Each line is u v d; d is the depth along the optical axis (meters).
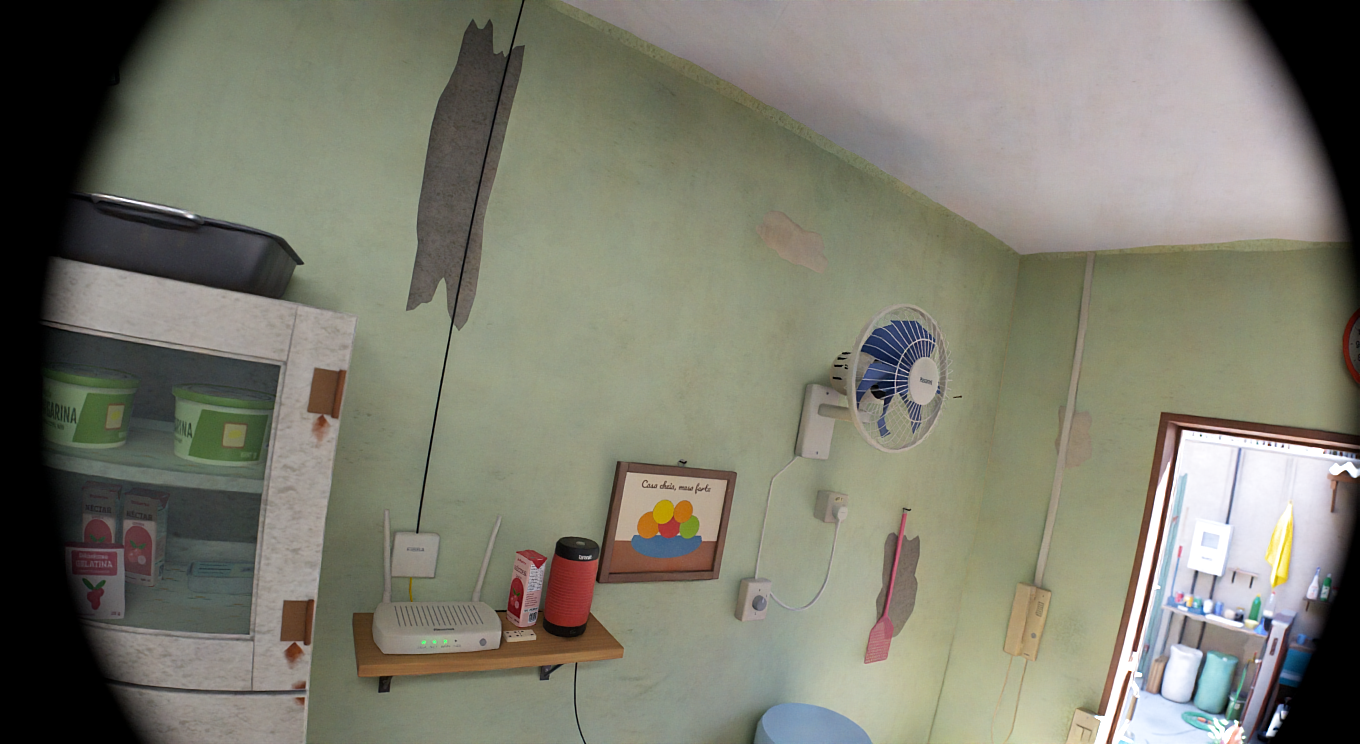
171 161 0.675
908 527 1.603
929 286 1.557
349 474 0.841
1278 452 4.351
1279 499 4.292
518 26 0.913
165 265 0.463
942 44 0.876
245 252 0.497
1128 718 1.634
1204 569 4.596
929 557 1.675
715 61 1.060
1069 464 1.591
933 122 1.120
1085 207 1.349
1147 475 1.416
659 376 1.122
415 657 0.770
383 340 0.853
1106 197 1.268
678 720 1.224
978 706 1.681
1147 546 1.397
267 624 0.523
